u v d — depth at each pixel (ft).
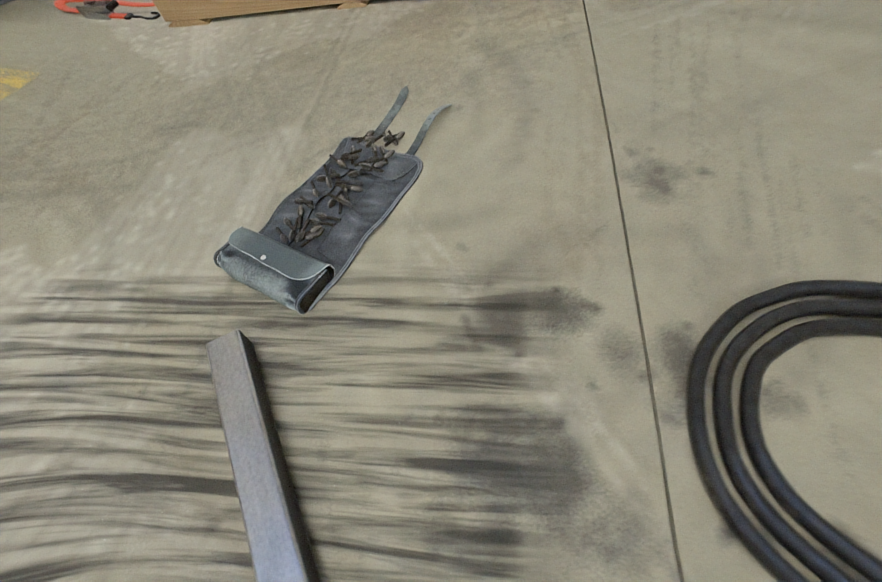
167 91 3.978
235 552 1.784
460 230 2.599
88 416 2.216
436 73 3.554
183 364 2.321
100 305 2.628
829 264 2.173
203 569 1.765
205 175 3.198
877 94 2.773
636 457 1.799
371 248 2.607
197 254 2.760
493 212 2.645
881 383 1.852
